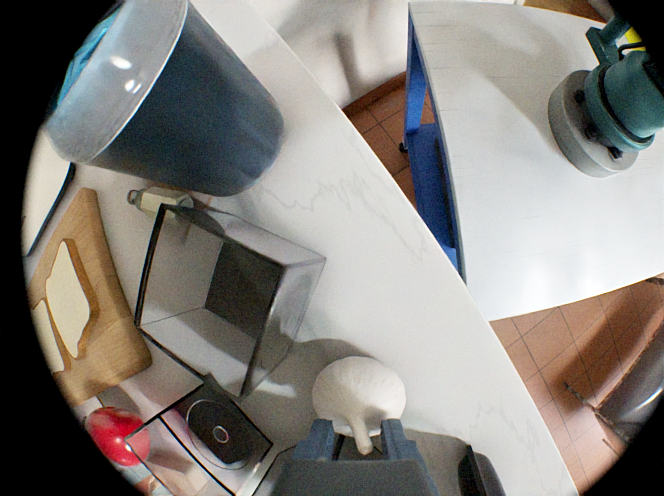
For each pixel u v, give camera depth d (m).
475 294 0.334
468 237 0.337
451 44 0.343
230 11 0.216
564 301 0.320
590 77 0.234
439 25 0.346
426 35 0.347
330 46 0.680
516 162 0.332
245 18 0.213
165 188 0.214
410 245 0.193
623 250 0.310
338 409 0.155
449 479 0.183
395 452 0.108
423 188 0.875
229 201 0.207
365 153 0.198
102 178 0.227
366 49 0.776
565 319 1.015
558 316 1.019
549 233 0.325
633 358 0.951
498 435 0.181
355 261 0.196
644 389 0.567
